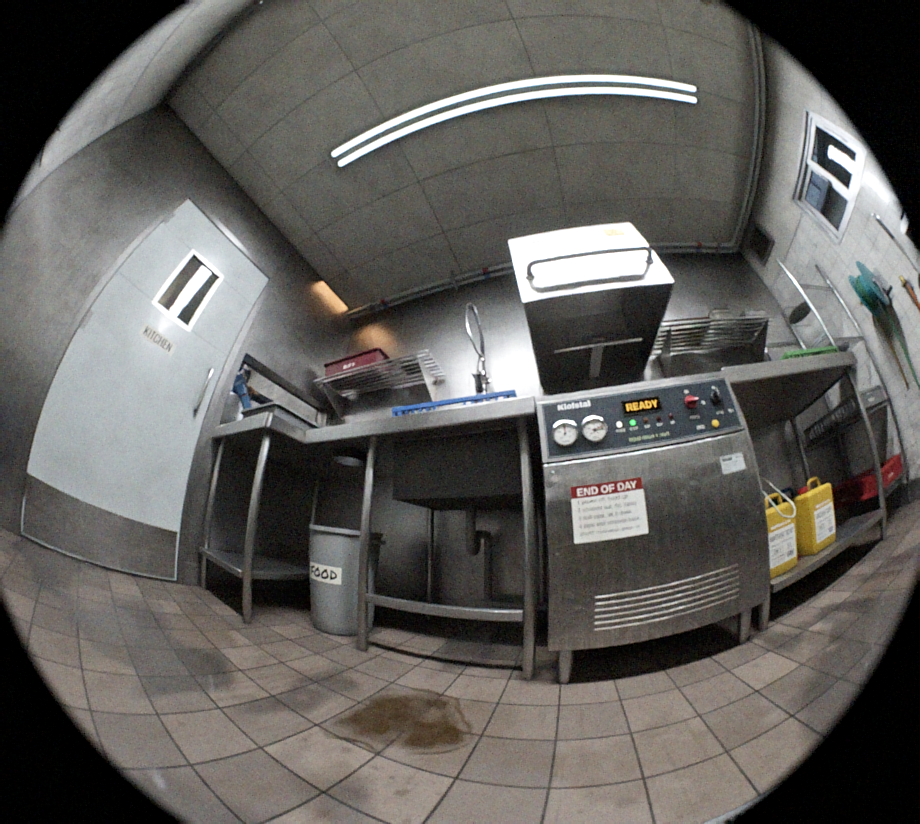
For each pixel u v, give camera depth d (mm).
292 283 1818
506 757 234
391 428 991
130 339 688
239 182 1154
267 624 745
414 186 1466
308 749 196
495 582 1269
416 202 1581
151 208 614
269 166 1127
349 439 1060
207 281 1923
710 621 385
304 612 1021
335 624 846
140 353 752
